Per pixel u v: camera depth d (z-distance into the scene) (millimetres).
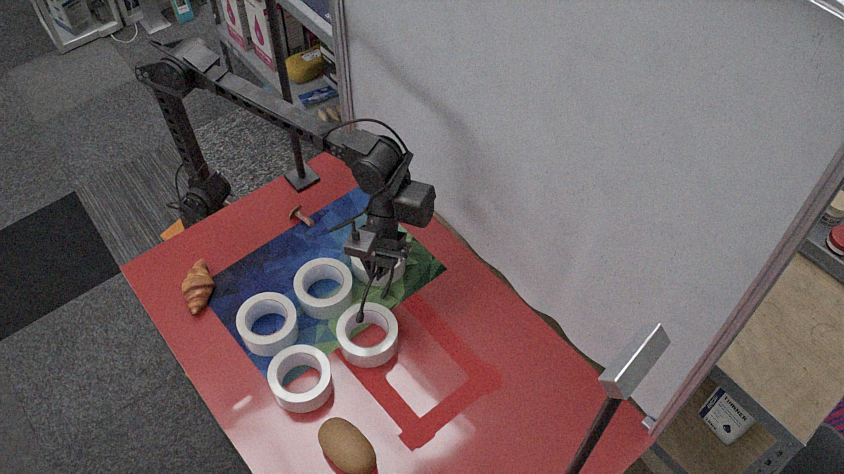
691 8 725
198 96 3034
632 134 898
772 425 1202
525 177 1159
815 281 1370
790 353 1267
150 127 2912
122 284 2416
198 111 2973
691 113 807
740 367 1249
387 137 1160
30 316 2325
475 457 1174
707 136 804
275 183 1555
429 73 1234
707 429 1587
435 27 1144
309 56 2468
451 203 1429
